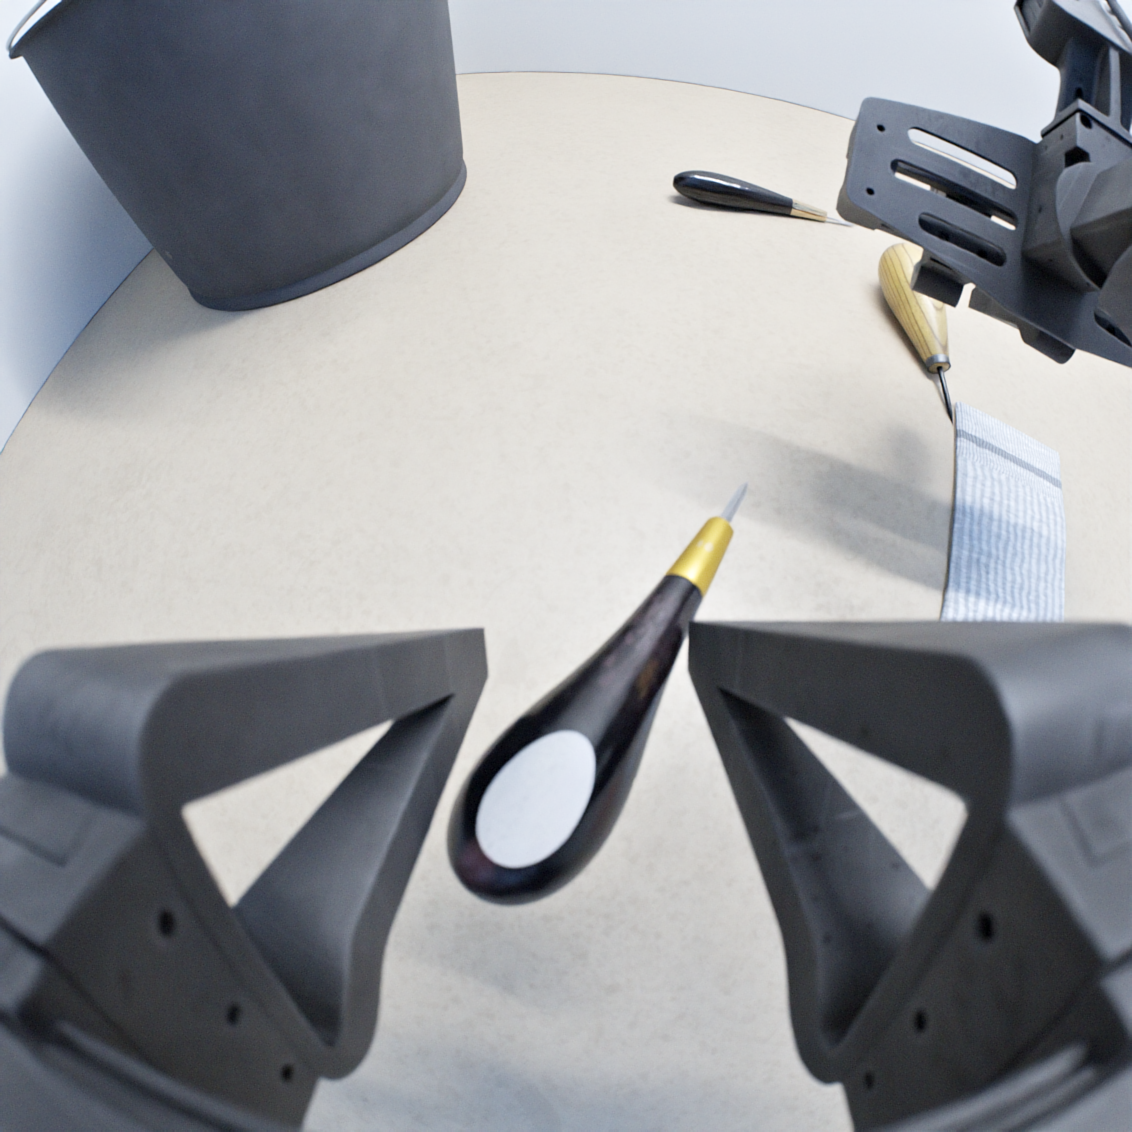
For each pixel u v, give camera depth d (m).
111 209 0.337
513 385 0.277
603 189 0.351
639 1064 0.156
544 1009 0.169
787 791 0.065
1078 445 0.244
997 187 0.110
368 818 0.066
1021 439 0.243
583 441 0.261
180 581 0.250
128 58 0.131
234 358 0.311
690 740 0.206
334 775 0.209
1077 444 0.244
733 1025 0.160
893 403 0.260
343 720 0.054
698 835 0.192
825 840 0.058
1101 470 0.236
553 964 0.176
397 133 0.262
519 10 0.407
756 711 0.079
